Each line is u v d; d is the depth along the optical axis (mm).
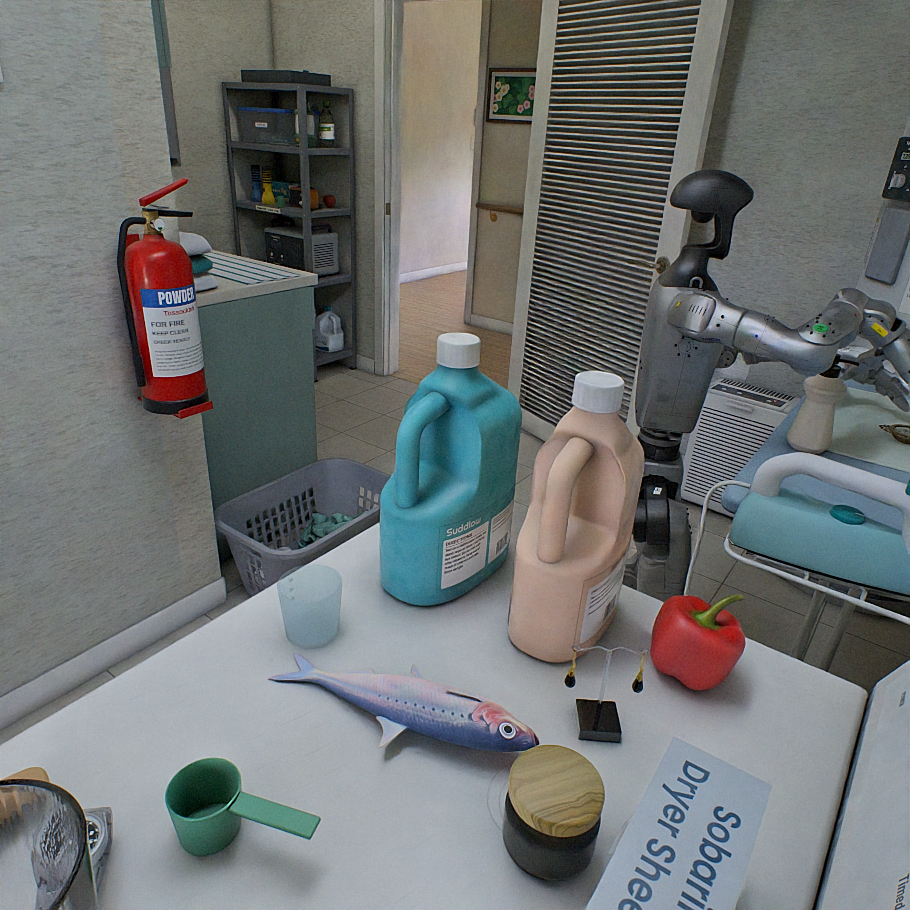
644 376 1314
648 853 375
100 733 555
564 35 2695
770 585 2339
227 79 3569
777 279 2595
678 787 414
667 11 2279
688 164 2327
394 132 3490
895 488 841
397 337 4022
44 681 1701
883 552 859
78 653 1768
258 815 454
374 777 531
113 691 595
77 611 1729
